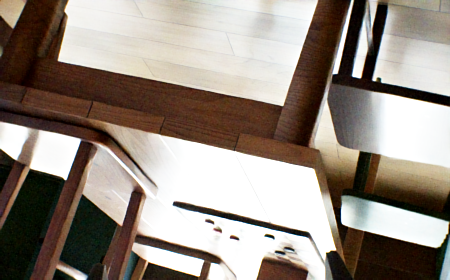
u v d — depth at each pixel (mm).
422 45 2354
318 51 1536
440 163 1987
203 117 1557
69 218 1543
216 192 1777
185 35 2813
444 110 1681
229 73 3022
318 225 1778
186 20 2693
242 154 1441
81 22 2989
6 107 1638
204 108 1564
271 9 2433
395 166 3441
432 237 2671
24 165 2003
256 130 1522
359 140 2009
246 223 1938
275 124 1519
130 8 2738
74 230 4139
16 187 1991
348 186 3932
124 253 1857
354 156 3482
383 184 3731
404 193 3763
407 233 2721
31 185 4997
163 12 2688
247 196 1725
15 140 1778
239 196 1747
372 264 4193
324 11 1569
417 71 2525
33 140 1723
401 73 2573
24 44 1688
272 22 2513
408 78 2592
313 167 1397
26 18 1715
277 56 2744
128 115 1515
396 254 4185
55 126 1606
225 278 2856
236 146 1444
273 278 2382
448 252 691
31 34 1695
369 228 2814
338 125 1955
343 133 1997
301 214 1730
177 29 2785
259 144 1435
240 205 1826
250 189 1661
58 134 1604
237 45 2759
